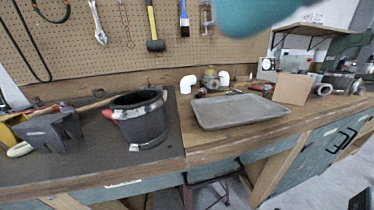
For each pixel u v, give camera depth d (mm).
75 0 406
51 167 159
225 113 312
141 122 170
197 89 592
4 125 181
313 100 371
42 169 154
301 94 320
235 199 744
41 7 381
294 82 322
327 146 490
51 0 382
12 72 439
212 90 539
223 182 871
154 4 492
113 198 231
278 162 436
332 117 292
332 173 826
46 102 544
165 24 544
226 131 240
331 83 426
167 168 190
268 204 692
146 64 607
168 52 609
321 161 597
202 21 580
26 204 176
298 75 342
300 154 415
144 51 575
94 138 233
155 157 182
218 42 654
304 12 751
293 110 309
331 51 831
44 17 373
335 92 423
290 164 434
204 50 655
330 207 620
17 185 127
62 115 189
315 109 305
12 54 413
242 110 323
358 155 945
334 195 679
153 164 176
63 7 404
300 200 687
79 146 208
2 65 416
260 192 572
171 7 516
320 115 271
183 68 693
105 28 482
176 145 208
